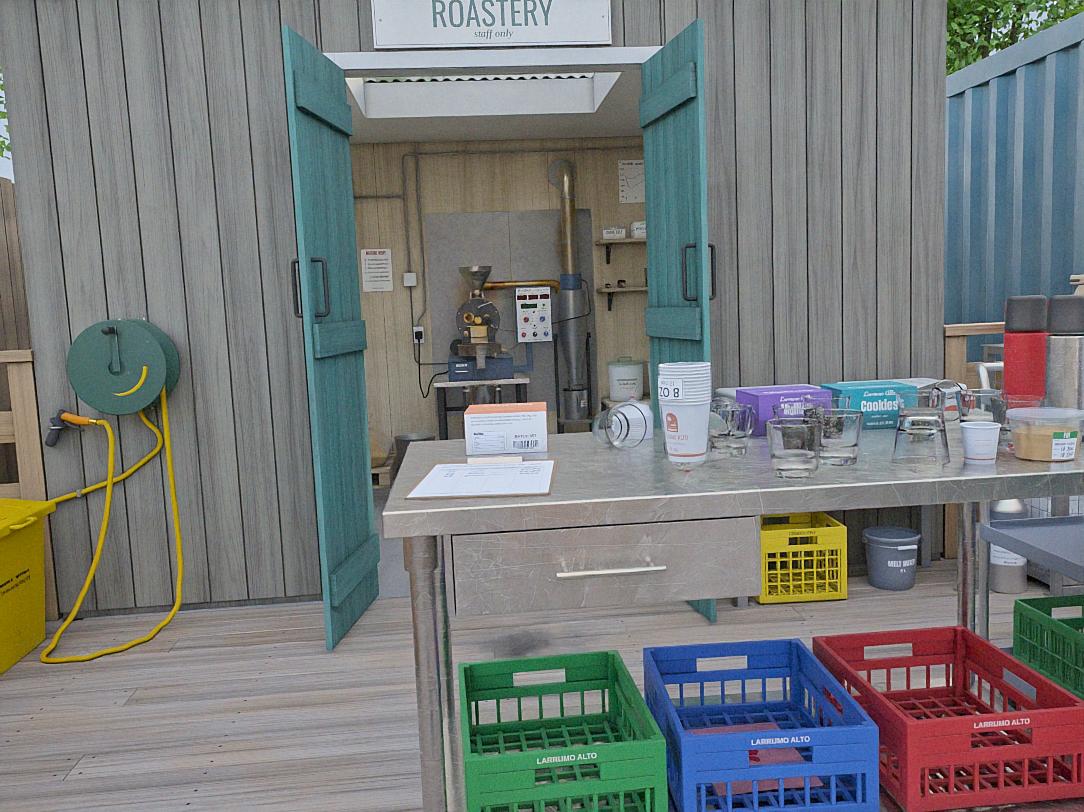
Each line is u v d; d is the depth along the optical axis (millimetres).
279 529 3668
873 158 3719
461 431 6795
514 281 6435
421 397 6742
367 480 3610
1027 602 2460
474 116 5741
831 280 3757
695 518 1396
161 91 3456
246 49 3467
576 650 3083
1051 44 5099
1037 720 1624
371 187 6553
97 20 3411
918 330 3812
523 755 1545
